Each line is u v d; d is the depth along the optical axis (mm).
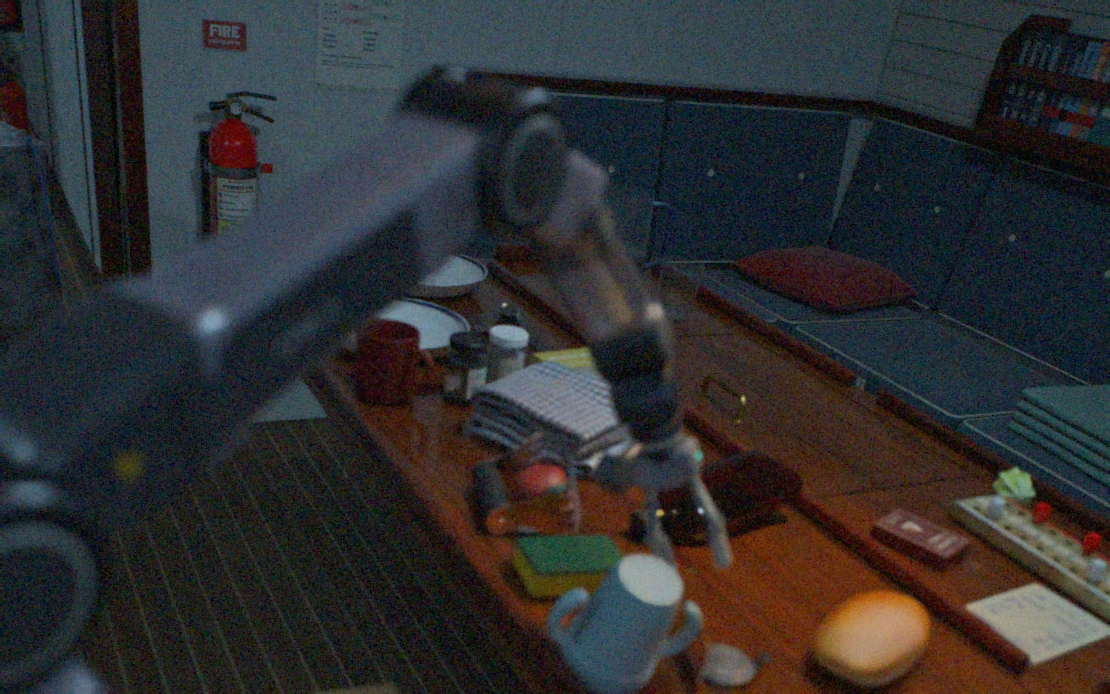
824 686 988
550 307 1773
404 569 2444
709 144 3065
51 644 434
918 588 1139
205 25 2426
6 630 411
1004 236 2878
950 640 1083
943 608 1112
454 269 1904
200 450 475
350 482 2766
